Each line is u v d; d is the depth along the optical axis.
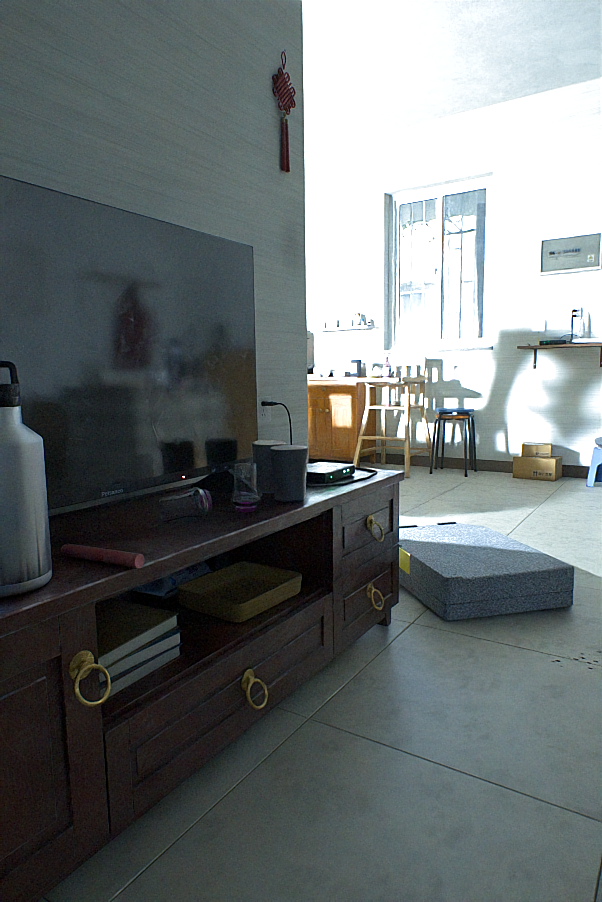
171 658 1.090
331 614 1.460
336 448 4.950
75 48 1.265
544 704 1.378
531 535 2.802
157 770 0.990
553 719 1.318
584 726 1.290
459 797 1.080
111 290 1.143
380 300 4.973
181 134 1.536
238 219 1.746
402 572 2.126
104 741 0.892
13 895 0.777
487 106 4.340
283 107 1.884
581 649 1.647
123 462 1.192
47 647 0.798
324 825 1.018
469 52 3.607
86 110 1.296
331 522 1.441
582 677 1.497
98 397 1.132
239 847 0.974
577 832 0.994
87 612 0.849
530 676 1.506
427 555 2.052
